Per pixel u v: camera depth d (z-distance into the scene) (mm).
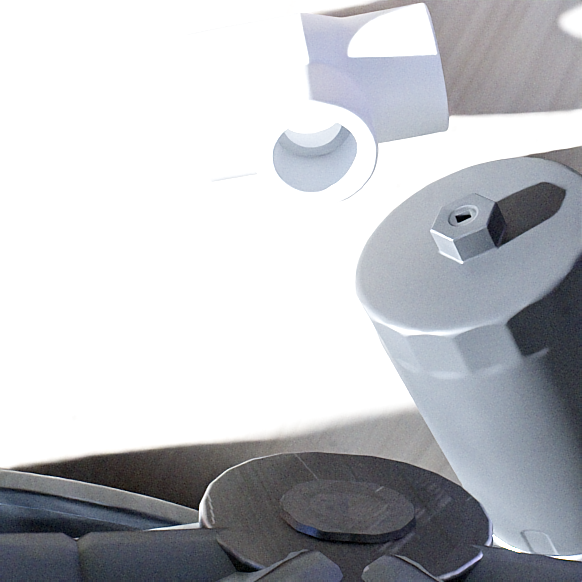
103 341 393
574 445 342
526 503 357
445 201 369
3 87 344
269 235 383
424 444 438
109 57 345
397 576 67
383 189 382
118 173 364
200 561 68
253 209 377
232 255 384
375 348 412
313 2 348
